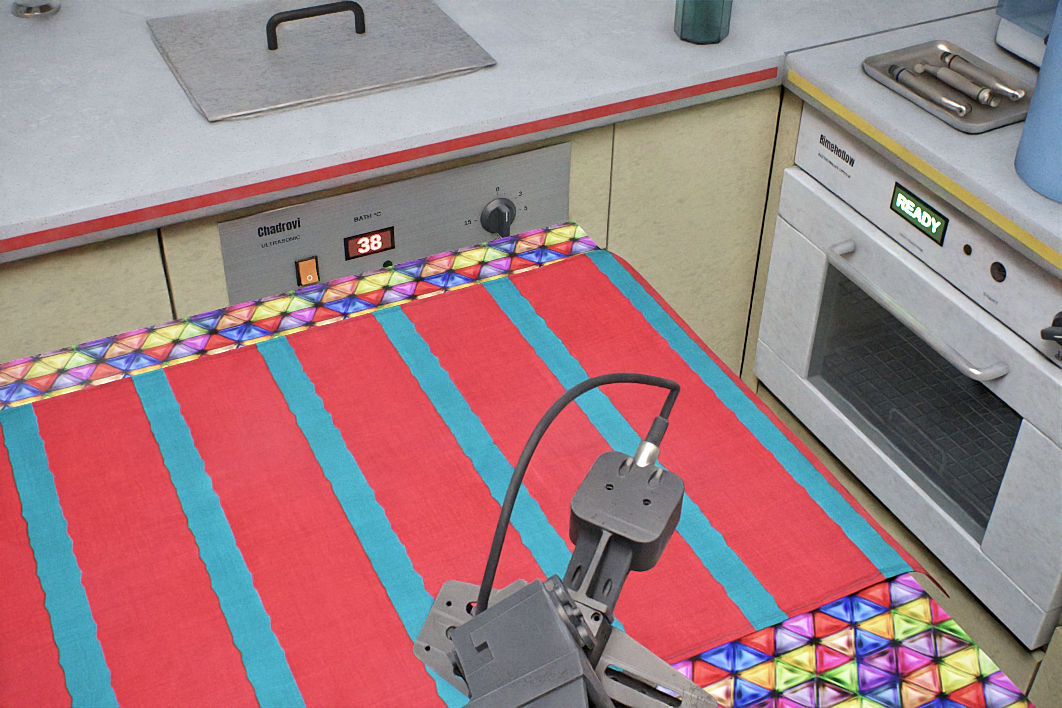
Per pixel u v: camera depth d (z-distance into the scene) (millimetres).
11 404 1160
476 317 1273
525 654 502
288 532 1041
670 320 1273
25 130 1385
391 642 955
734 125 1616
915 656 954
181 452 1113
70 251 1302
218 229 1362
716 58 1553
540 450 1122
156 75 1493
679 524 1055
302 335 1246
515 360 1221
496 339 1246
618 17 1643
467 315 1276
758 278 1788
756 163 1671
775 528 1052
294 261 1428
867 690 929
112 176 1313
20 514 1051
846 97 1486
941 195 1385
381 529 1045
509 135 1446
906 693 928
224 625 965
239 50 1530
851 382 1726
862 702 921
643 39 1592
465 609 654
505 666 502
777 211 1703
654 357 1223
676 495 630
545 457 1115
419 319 1269
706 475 1101
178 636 956
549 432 1141
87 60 1521
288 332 1251
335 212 1416
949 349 1382
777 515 1062
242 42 1548
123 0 1659
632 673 666
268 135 1386
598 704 484
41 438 1124
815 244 1617
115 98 1446
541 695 478
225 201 1330
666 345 1236
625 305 1286
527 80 1499
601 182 1570
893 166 1464
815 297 1647
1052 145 1282
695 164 1624
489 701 488
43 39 1564
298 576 1004
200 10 1638
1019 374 1350
